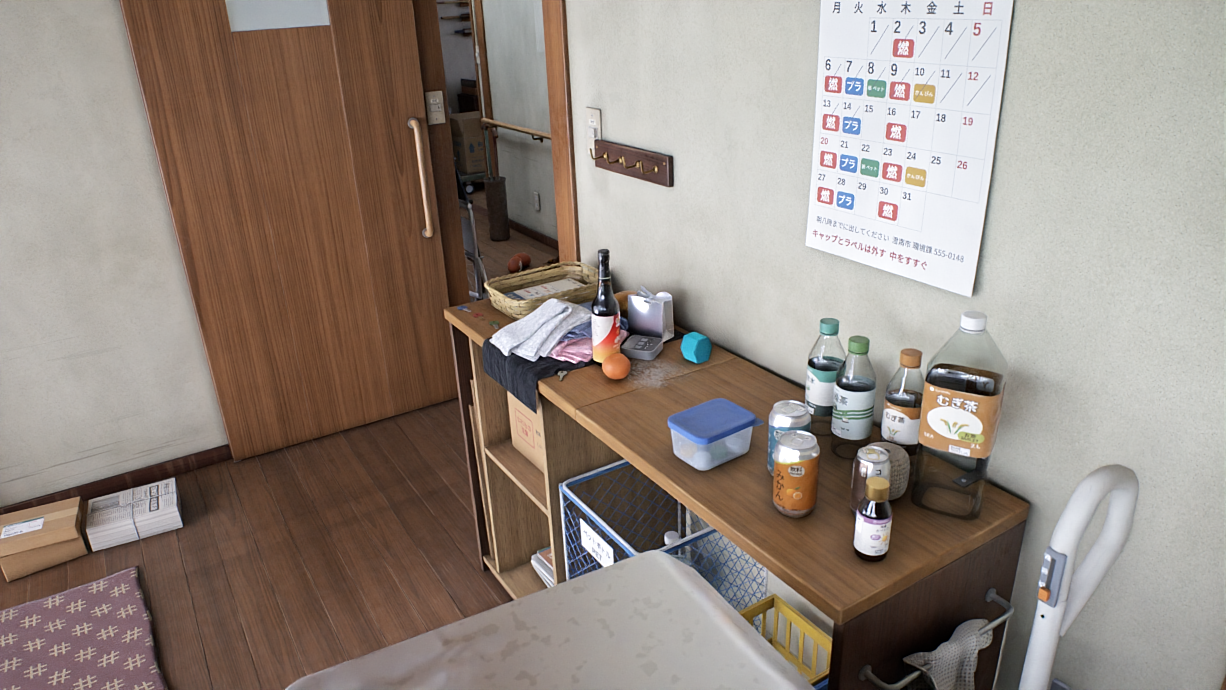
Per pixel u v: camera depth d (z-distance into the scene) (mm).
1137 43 1073
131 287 3037
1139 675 1290
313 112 3123
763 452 1559
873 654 1249
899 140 1434
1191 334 1106
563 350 1996
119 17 2751
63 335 2965
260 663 2352
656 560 1185
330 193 3254
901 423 1418
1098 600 1323
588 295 2304
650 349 1963
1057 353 1284
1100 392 1238
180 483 3267
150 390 3186
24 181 2754
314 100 3111
